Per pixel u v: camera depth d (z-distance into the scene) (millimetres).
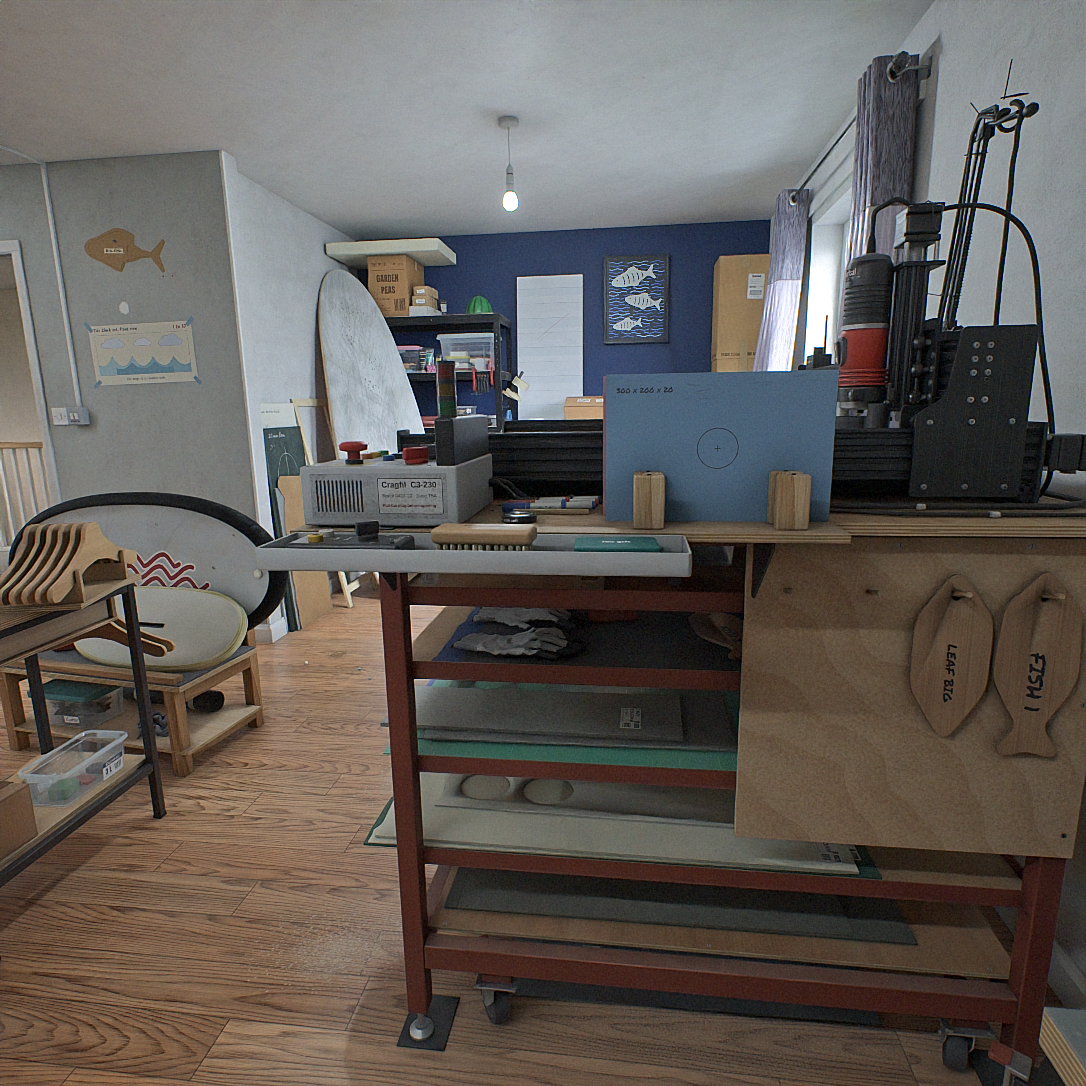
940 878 1199
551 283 4753
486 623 1434
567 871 1242
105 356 3425
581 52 2334
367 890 1747
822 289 3506
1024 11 1585
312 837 1967
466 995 1431
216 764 2381
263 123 2868
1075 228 1394
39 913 1686
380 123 2889
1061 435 1045
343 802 2138
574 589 1133
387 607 1153
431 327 4882
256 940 1589
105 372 3443
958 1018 1170
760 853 1252
